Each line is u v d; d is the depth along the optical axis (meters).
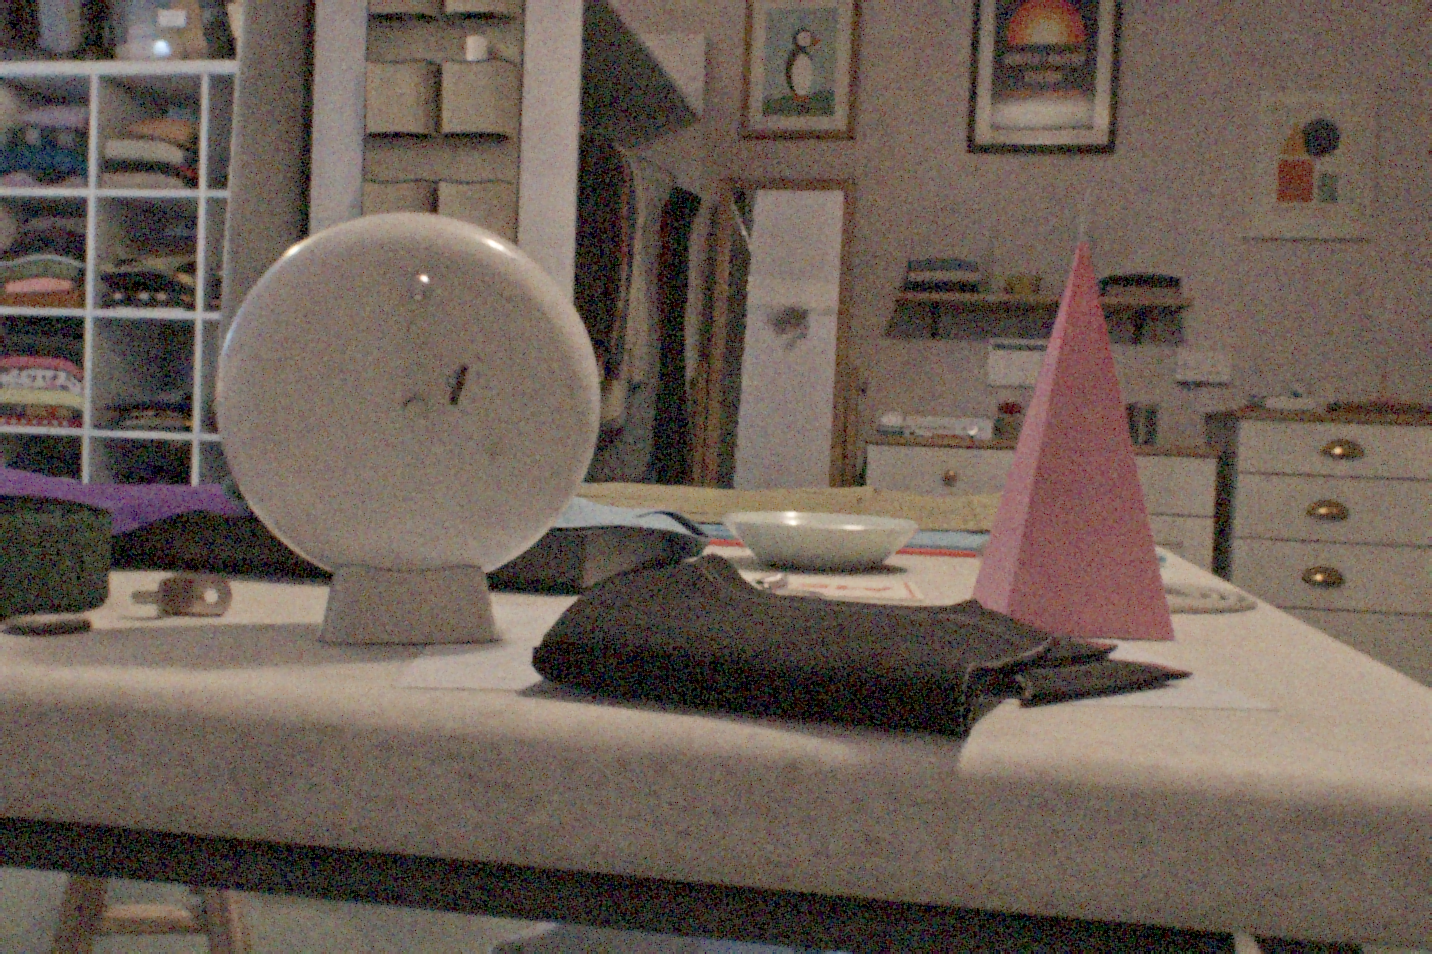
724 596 0.427
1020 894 0.313
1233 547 3.494
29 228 4.093
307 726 0.342
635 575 0.401
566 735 0.331
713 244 4.184
